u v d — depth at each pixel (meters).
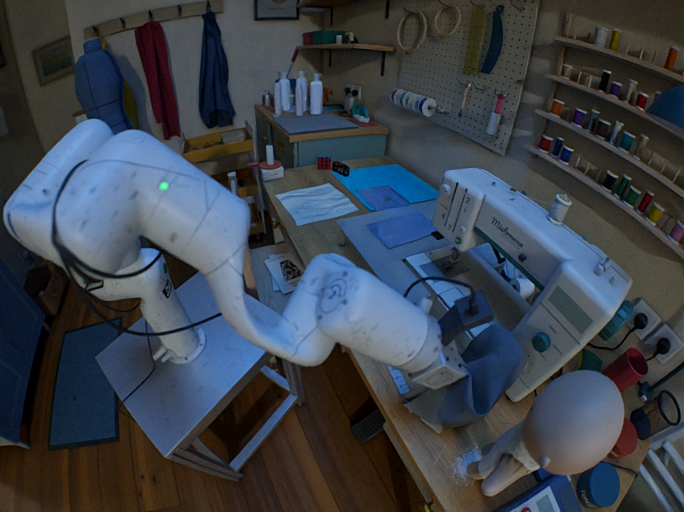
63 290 1.456
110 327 1.336
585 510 0.247
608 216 0.493
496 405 0.442
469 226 0.489
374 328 0.245
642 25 0.233
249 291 0.869
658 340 0.382
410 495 0.842
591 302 0.270
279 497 0.831
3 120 1.002
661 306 0.378
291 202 0.955
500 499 0.306
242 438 1.006
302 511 0.794
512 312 0.523
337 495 0.850
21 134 1.316
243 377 0.616
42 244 0.149
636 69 0.298
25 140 1.383
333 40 1.256
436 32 0.751
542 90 0.554
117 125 0.996
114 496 0.685
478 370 0.376
